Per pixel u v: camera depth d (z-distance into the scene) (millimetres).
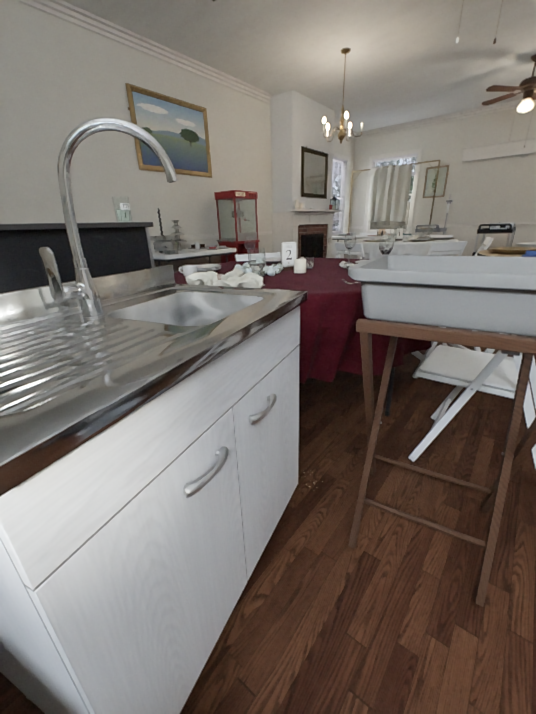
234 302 936
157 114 4062
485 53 4302
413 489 1333
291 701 752
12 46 2920
